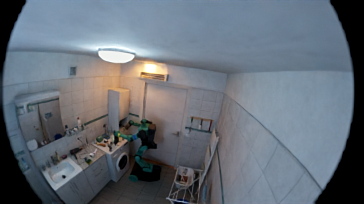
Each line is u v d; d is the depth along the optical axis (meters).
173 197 1.634
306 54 0.179
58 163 0.901
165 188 1.947
